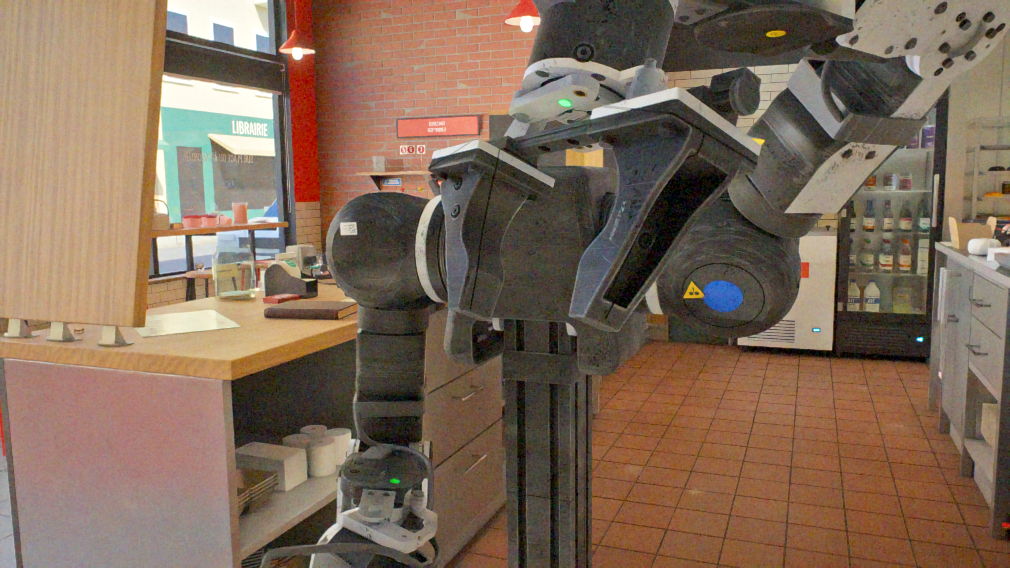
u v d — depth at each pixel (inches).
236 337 65.75
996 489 103.91
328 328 69.43
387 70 279.80
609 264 10.42
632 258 10.86
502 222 14.36
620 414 163.25
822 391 179.15
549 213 23.53
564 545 25.93
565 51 12.06
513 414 26.12
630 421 158.79
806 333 213.43
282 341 63.78
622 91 12.23
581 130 12.43
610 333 23.40
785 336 215.50
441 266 25.77
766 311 22.10
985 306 110.35
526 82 12.85
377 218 26.31
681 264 22.25
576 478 26.30
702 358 214.49
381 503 21.92
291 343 63.58
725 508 115.36
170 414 59.78
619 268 10.83
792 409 165.40
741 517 112.21
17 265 65.19
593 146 13.71
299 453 75.27
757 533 107.01
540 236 23.73
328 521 88.80
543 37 12.51
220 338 65.40
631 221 10.30
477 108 268.87
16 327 66.60
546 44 12.36
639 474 129.63
